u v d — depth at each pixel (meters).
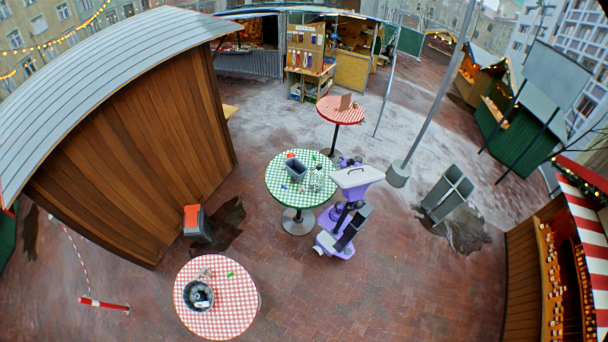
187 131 2.019
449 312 1.622
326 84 4.499
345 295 2.027
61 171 0.741
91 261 1.918
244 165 3.314
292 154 1.934
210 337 0.949
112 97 1.016
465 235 2.354
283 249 2.432
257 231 2.585
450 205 2.095
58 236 1.995
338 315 1.867
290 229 2.587
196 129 2.142
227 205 2.828
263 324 1.805
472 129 4.450
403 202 2.843
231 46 5.264
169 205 2.144
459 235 2.373
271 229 2.608
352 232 1.673
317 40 3.138
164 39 1.325
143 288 1.884
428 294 1.876
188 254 2.312
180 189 2.252
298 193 1.734
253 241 2.493
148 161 1.648
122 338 1.293
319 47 3.240
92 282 1.692
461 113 5.045
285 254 2.389
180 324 1.671
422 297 1.866
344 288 2.086
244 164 3.327
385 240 2.464
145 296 1.815
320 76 3.776
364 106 4.572
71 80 0.786
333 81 4.874
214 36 1.528
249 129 3.918
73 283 1.535
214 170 2.790
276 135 3.791
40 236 1.813
